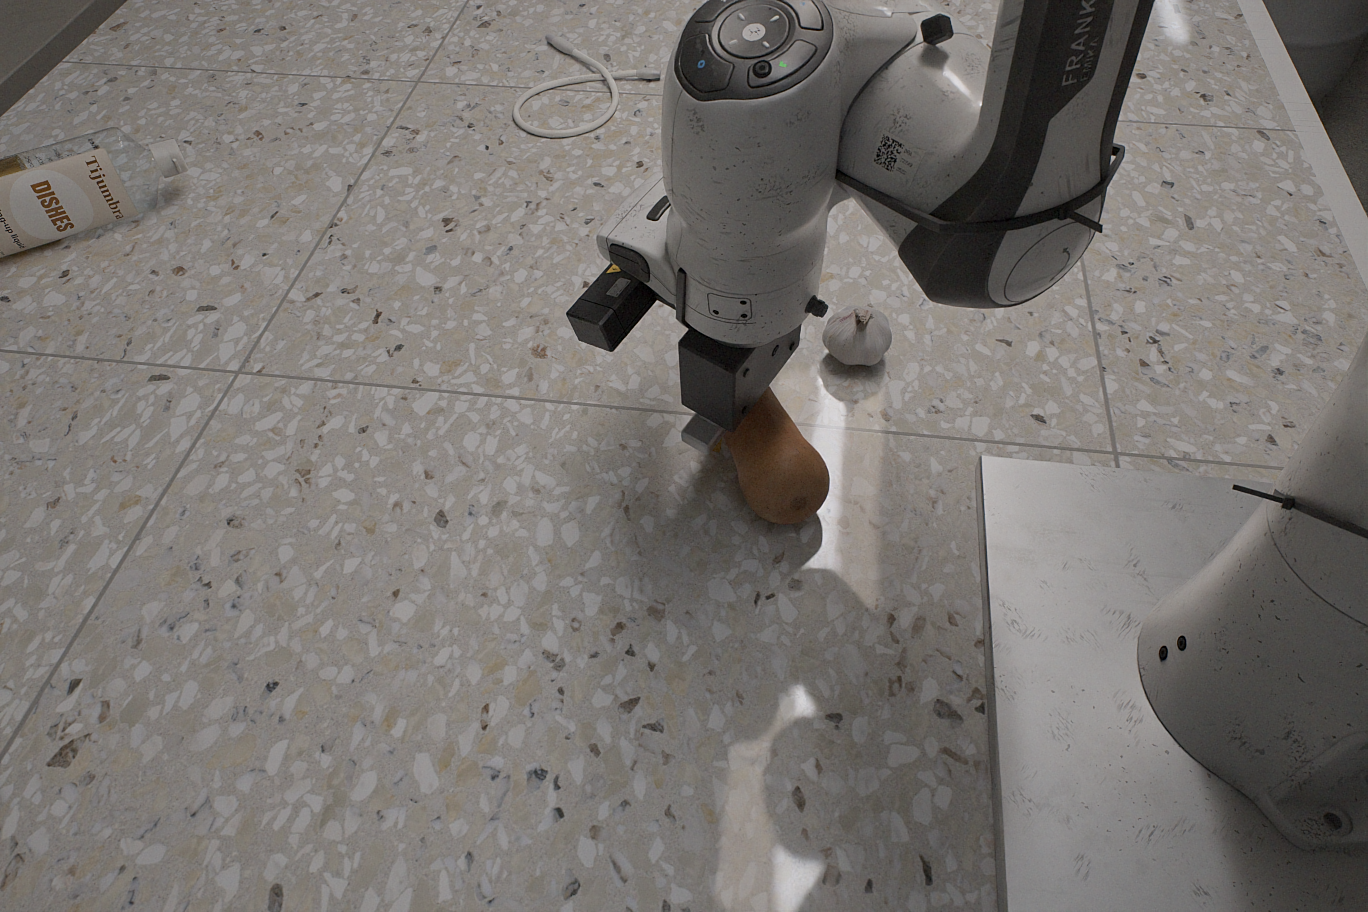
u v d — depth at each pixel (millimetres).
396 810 553
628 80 1059
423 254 874
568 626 627
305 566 661
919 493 689
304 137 1001
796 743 573
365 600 643
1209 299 812
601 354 787
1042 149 417
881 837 537
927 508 681
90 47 1134
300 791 562
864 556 656
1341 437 417
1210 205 894
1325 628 453
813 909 514
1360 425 407
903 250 485
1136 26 393
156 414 756
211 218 916
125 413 757
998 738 554
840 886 521
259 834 546
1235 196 901
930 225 452
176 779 568
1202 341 780
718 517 680
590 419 742
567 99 1037
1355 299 808
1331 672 464
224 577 657
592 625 627
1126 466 700
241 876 532
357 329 813
